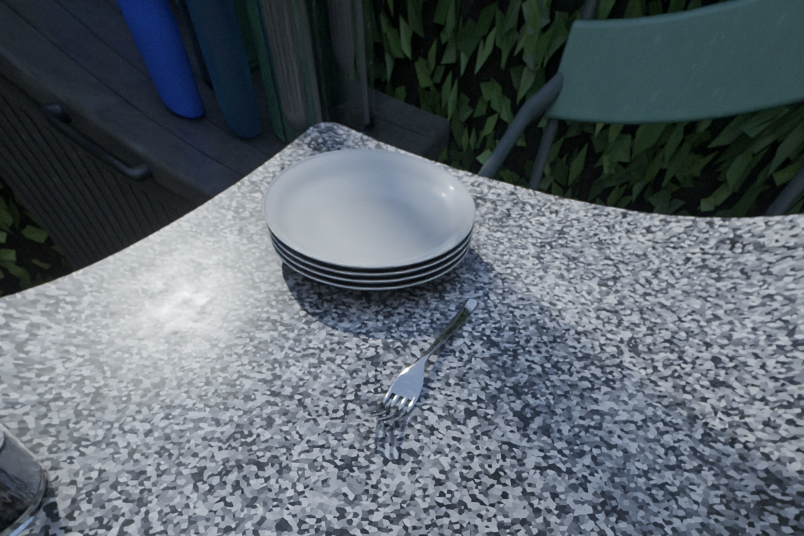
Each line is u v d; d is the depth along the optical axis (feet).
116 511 0.977
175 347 1.256
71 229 4.005
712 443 1.122
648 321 1.368
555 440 1.116
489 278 1.470
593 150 3.668
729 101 2.674
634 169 3.582
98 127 3.074
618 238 1.592
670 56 2.673
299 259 1.307
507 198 1.728
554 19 3.488
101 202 3.573
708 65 2.654
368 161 1.585
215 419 1.123
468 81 3.795
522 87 3.620
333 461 1.065
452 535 0.968
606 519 0.999
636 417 1.163
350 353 1.264
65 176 3.587
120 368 1.205
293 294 1.398
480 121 3.871
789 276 1.438
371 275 1.279
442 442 1.104
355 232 1.435
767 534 0.989
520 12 3.541
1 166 3.935
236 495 1.007
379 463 1.065
